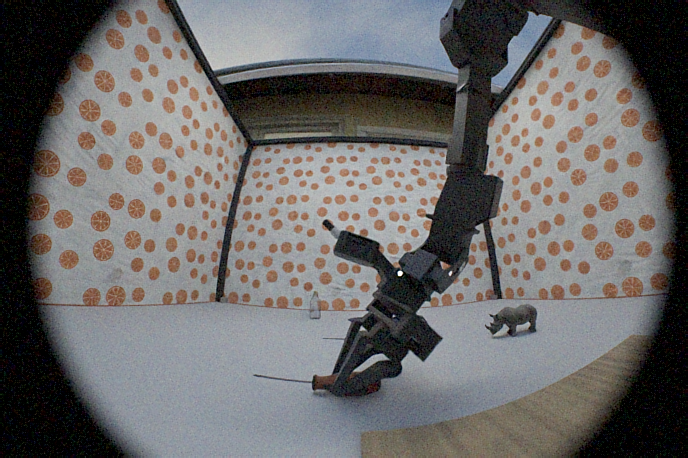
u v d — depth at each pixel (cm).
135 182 39.5
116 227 33.9
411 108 153.4
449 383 16.9
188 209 63.9
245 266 87.5
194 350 22.1
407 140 112.5
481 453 5.9
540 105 53.7
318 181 103.7
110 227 32.0
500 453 5.5
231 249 90.0
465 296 84.3
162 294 48.8
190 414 9.4
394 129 140.5
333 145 112.5
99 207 28.7
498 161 84.9
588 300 36.2
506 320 29.0
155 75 38.2
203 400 11.7
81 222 24.0
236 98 149.5
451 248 20.2
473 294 84.5
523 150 67.3
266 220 95.7
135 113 35.3
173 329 28.8
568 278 46.4
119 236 34.8
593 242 38.1
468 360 22.0
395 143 113.4
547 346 19.3
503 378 15.2
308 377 20.1
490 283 86.3
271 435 9.6
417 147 113.8
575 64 33.9
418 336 12.4
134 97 33.5
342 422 11.9
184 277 60.4
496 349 23.7
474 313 55.9
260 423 10.7
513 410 8.5
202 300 69.5
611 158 30.6
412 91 149.4
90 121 22.9
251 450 7.7
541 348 19.3
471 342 29.2
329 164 107.7
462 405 12.5
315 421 11.9
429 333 12.5
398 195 101.8
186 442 6.6
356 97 154.6
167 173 52.0
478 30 14.9
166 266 52.0
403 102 155.8
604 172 33.5
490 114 83.2
